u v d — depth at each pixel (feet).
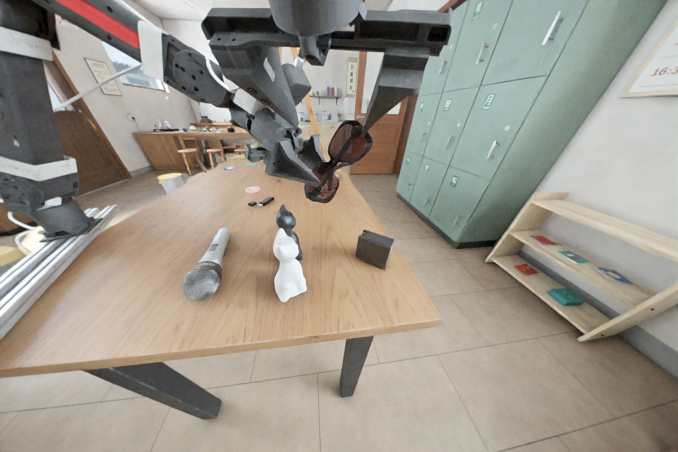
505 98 3.296
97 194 7.668
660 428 2.001
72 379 2.293
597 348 2.762
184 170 11.155
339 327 0.732
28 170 0.872
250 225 1.393
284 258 0.682
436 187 5.313
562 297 3.186
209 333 0.699
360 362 1.498
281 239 0.697
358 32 0.352
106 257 1.050
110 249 1.113
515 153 3.409
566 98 2.926
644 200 2.637
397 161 10.959
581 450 1.874
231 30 0.392
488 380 2.411
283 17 0.302
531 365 2.565
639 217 2.689
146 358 0.642
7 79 0.695
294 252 0.701
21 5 0.651
